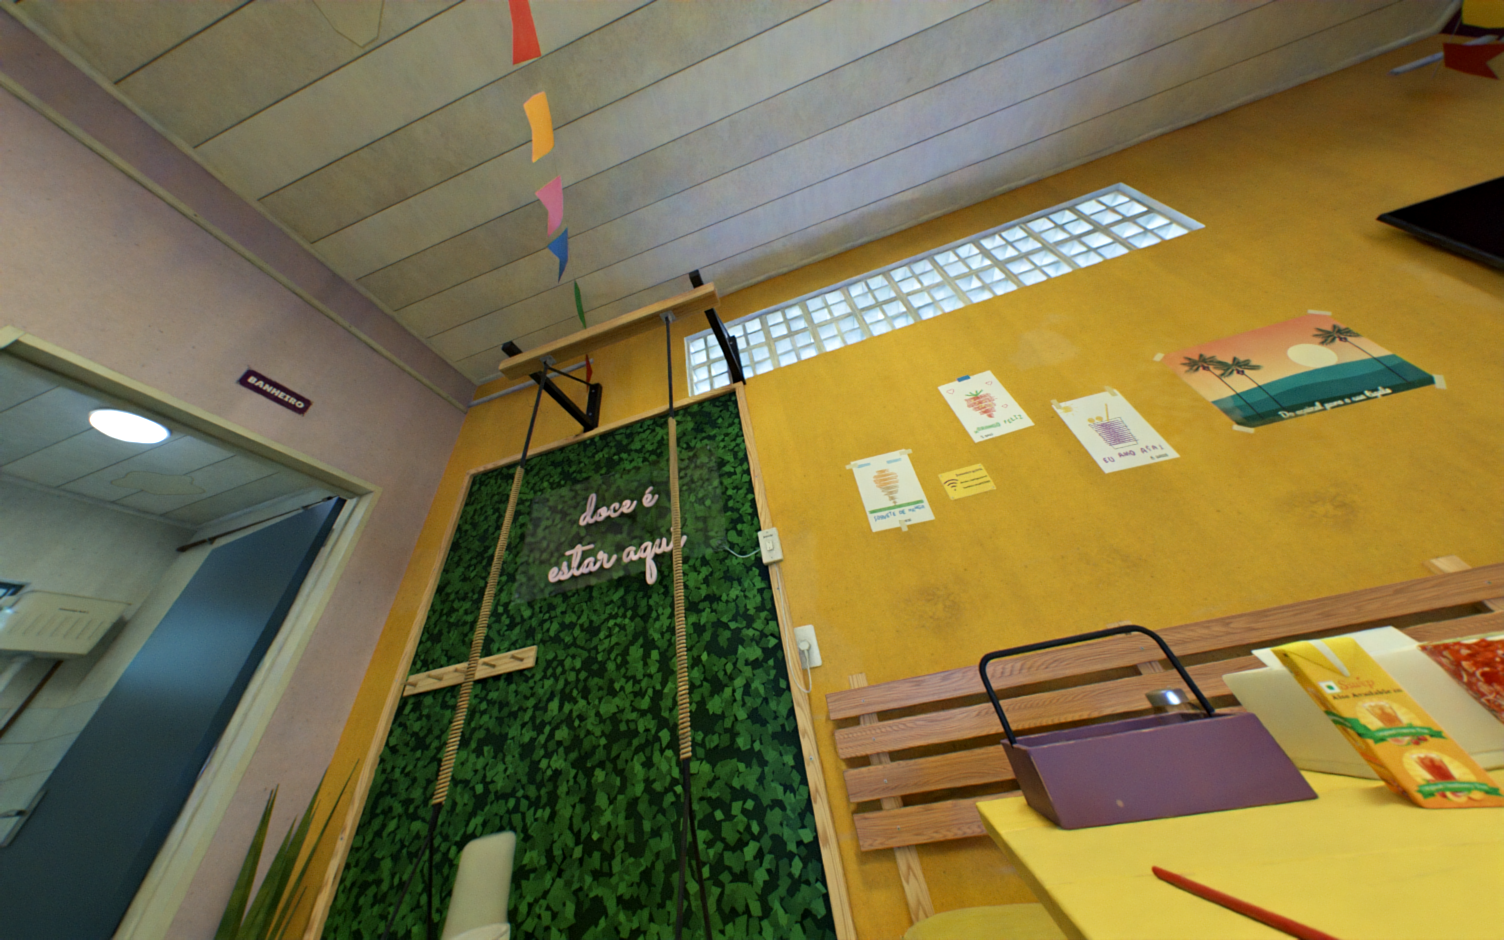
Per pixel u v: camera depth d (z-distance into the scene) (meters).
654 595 1.406
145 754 1.336
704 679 1.210
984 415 1.439
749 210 2.038
